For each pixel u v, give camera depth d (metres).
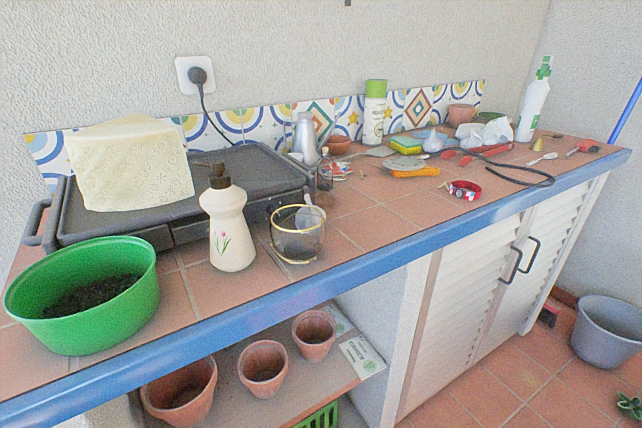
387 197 0.723
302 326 0.850
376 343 0.848
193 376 0.749
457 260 0.772
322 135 1.010
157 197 0.525
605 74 1.245
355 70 0.980
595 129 1.317
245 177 0.637
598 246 1.419
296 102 0.914
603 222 1.379
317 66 0.908
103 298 0.424
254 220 0.591
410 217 0.646
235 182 0.617
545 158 0.927
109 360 0.367
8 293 0.360
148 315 0.409
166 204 0.539
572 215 1.072
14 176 0.662
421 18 1.024
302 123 0.851
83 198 0.559
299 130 0.859
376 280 0.765
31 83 0.614
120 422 0.526
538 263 1.118
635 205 1.273
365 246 0.559
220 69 0.779
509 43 1.306
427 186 0.774
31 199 0.694
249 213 0.579
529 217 0.876
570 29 1.300
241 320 0.427
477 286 0.902
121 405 0.562
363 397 1.014
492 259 0.870
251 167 0.684
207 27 0.727
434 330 0.878
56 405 0.338
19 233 0.709
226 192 0.445
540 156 0.955
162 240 0.514
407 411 1.046
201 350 0.413
